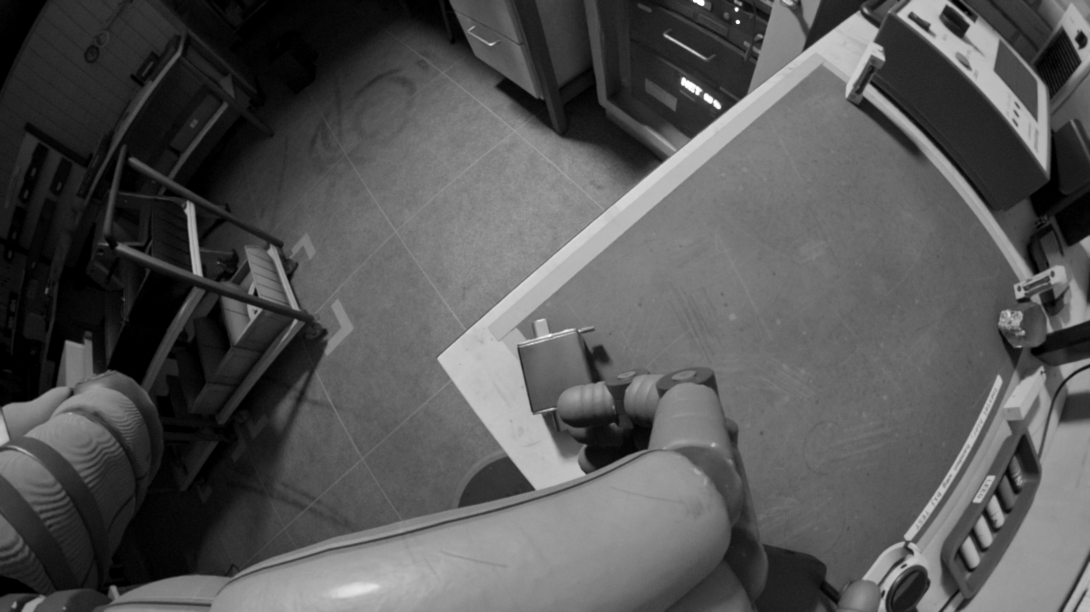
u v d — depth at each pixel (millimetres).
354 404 1226
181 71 1288
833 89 300
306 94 1789
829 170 281
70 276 1212
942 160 259
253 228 1159
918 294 239
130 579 1250
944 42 187
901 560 186
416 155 1449
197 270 769
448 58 1589
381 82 1644
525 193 1304
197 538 1216
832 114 294
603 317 287
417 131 1486
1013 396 184
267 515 1180
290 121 1748
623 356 277
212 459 1301
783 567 197
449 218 1336
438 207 1358
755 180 292
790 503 226
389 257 1344
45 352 929
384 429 1183
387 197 1421
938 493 192
